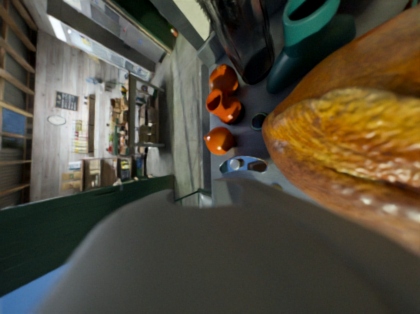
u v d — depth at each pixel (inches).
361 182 2.64
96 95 129.08
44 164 99.83
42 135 99.64
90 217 52.93
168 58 104.06
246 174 9.65
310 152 3.45
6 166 81.23
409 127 2.01
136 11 73.62
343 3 5.78
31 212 41.02
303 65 5.80
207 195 48.28
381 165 2.38
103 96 133.99
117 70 146.27
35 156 96.46
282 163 4.47
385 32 2.63
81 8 71.95
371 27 5.15
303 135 3.53
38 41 100.02
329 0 3.38
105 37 97.44
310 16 3.70
